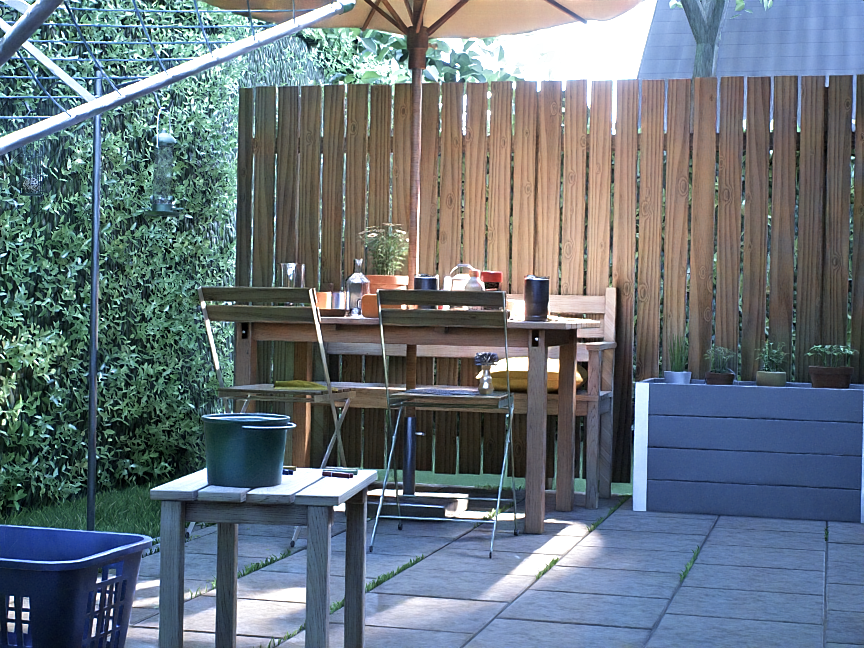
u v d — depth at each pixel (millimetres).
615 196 6204
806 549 4864
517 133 6310
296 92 6567
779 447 5590
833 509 5541
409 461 5516
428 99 6410
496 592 4016
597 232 6225
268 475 2826
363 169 6489
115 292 5552
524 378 5800
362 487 2971
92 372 4691
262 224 6613
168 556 2763
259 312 4871
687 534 5159
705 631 3576
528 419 5084
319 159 6542
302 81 7729
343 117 6512
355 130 6497
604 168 6215
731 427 5635
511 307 5438
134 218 6026
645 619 3703
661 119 6152
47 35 5217
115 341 5824
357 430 6505
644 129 6171
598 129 6220
